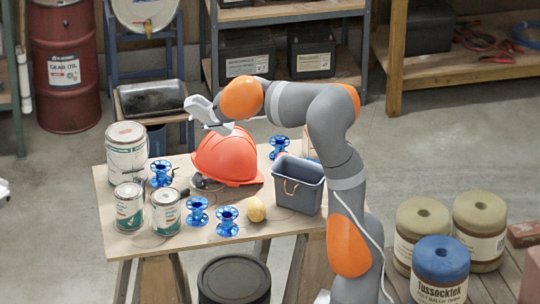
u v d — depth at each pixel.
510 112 6.393
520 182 5.841
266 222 4.227
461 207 5.003
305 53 6.315
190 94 6.512
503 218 4.954
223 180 4.291
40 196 5.695
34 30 5.930
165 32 5.822
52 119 6.127
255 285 4.554
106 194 4.360
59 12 5.833
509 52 6.435
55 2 5.873
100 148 6.051
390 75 6.220
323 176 4.266
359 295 3.871
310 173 4.290
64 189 5.745
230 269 4.634
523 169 5.937
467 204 5.022
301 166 4.300
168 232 4.142
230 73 6.283
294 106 3.735
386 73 6.291
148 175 4.466
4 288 5.125
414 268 4.739
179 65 5.878
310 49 6.310
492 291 4.945
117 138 4.307
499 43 6.552
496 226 4.934
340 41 6.736
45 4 5.812
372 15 6.601
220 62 6.238
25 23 6.266
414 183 5.822
